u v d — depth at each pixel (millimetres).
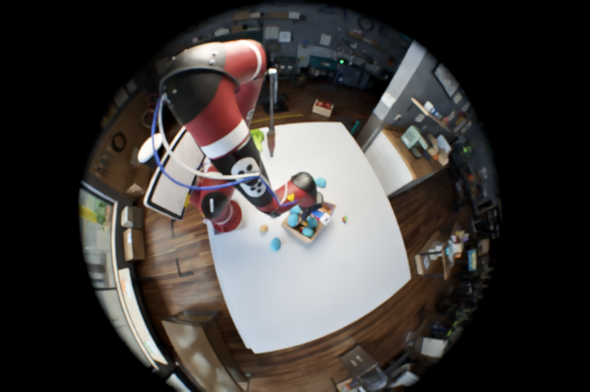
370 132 1082
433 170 962
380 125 944
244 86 203
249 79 164
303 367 947
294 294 660
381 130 1021
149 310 876
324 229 788
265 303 629
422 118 818
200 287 1196
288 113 2176
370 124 1031
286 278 685
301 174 418
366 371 554
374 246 783
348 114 2421
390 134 983
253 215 774
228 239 718
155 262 1168
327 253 746
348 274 716
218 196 405
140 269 1064
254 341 536
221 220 591
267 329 575
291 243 747
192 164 336
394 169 1069
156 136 173
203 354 594
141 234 1201
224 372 541
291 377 861
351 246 770
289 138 986
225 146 174
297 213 722
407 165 895
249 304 617
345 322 615
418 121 880
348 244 773
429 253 1218
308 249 745
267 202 348
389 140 984
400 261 763
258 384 749
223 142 167
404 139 949
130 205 1208
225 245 705
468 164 2394
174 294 1093
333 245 764
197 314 1048
